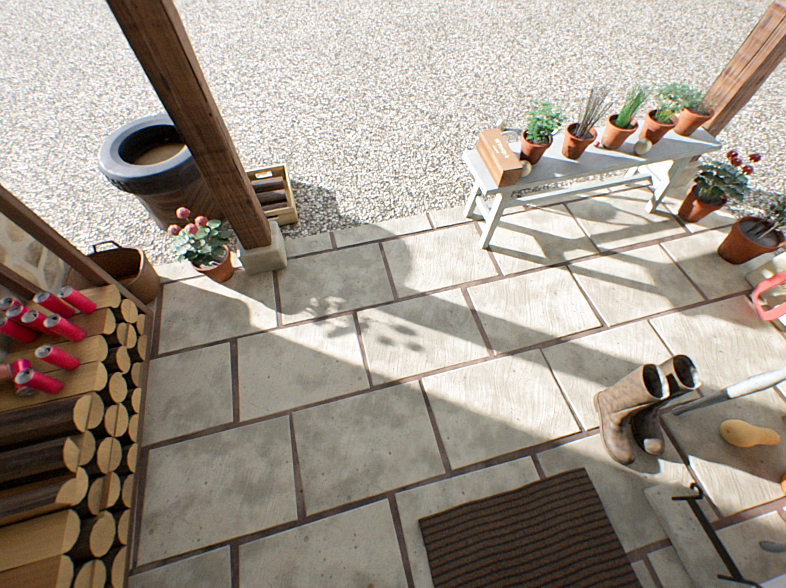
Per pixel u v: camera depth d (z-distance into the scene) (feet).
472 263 6.493
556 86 9.593
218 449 4.838
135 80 9.726
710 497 4.560
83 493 3.729
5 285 4.519
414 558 4.213
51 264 5.463
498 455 4.804
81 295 4.507
